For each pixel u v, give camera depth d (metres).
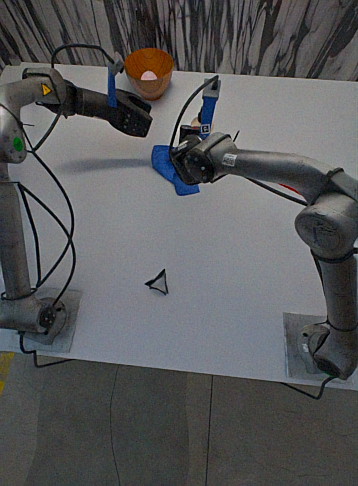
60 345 0.596
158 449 1.197
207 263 0.676
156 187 0.764
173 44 0.866
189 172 0.455
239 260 0.678
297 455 1.184
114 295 0.647
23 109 0.886
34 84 0.482
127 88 0.920
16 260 0.467
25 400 1.276
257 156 0.328
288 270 0.667
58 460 1.185
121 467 1.173
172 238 0.703
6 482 1.158
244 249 0.689
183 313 0.629
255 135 0.834
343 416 1.239
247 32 0.810
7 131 0.395
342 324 0.408
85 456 1.190
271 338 0.606
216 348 0.599
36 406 1.266
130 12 0.791
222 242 0.697
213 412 1.250
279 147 0.815
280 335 0.608
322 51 0.840
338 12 0.740
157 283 0.657
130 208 0.739
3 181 0.430
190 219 0.724
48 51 0.930
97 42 0.884
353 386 0.568
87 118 0.868
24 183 0.774
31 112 0.881
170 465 1.174
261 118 0.861
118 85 0.926
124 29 0.837
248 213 0.729
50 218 0.729
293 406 1.256
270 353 0.594
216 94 0.501
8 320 0.488
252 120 0.858
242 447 1.197
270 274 0.663
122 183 0.771
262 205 0.738
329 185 0.283
